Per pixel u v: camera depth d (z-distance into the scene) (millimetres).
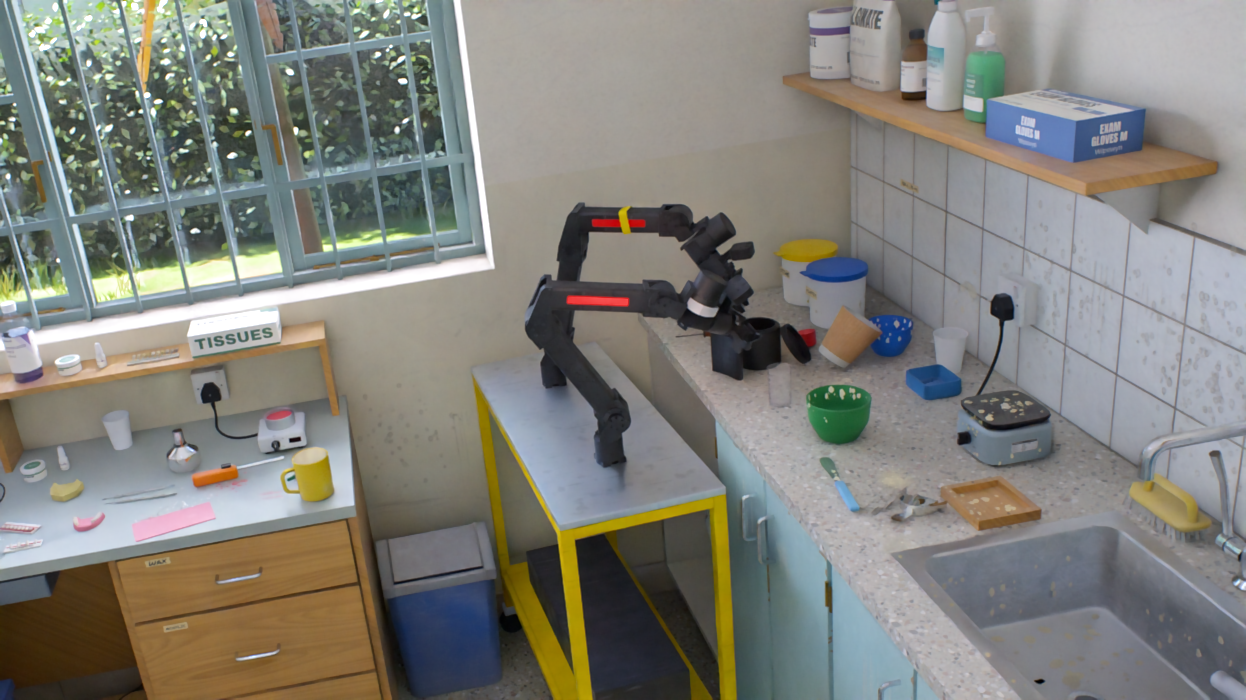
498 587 3332
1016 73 2216
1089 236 2055
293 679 2632
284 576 2531
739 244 2562
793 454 2234
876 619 1777
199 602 2525
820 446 2249
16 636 3140
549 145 2877
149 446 2901
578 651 2339
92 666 3206
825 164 2995
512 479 3208
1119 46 1913
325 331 2925
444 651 3036
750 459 2282
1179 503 1851
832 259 2822
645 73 2844
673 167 2942
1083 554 1903
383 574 2951
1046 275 2206
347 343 2996
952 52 2210
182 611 2528
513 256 2971
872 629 1805
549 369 2801
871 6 2492
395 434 3109
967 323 2534
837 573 1917
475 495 3211
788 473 2169
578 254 2646
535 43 2781
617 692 2548
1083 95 1948
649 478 2344
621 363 3124
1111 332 2039
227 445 2846
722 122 2916
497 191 2902
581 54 2805
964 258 2499
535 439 2573
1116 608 1910
